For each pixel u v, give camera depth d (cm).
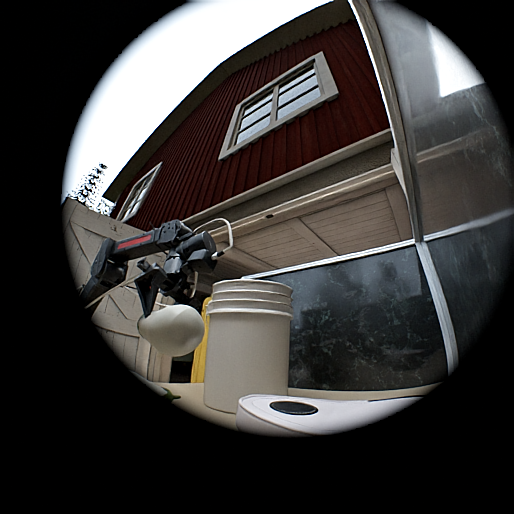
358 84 184.1
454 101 14.3
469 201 18.6
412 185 52.4
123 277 52.2
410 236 220.0
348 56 227.5
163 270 36.4
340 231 212.2
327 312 89.2
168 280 37.8
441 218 32.8
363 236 222.4
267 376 50.6
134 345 142.8
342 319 84.3
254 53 461.4
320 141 169.2
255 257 271.7
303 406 24.3
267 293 62.6
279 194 166.5
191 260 39.7
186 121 535.6
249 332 55.0
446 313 56.6
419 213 57.4
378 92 158.8
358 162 138.9
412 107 26.6
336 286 93.2
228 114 351.4
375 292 83.0
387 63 28.7
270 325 58.2
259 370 50.4
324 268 101.0
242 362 50.5
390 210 180.8
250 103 318.7
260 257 270.4
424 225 55.0
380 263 88.0
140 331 29.3
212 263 41.0
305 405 24.8
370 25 24.8
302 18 336.7
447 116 16.8
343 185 138.3
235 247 242.6
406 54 19.7
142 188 443.0
